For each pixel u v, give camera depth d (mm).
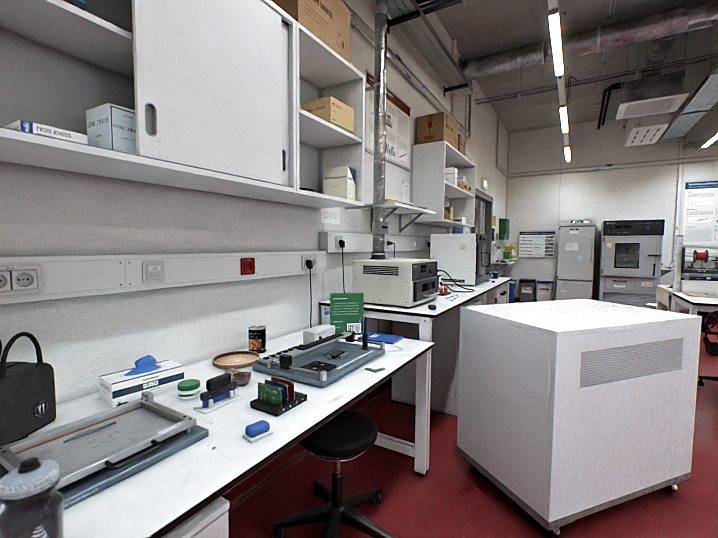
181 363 1543
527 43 4548
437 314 1969
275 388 1130
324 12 1769
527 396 1591
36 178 1107
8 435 921
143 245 1389
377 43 2339
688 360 1776
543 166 7809
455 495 1852
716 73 4010
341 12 1899
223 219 1697
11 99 1033
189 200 1545
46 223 1132
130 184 1340
